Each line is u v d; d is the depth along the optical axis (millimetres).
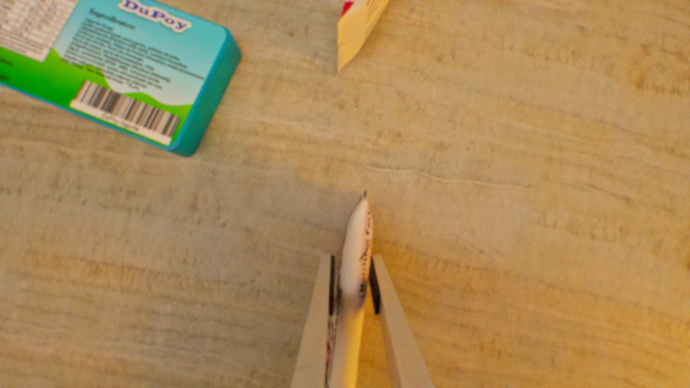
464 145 173
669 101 180
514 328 160
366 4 141
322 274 128
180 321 157
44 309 156
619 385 157
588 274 165
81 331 155
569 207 170
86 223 162
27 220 162
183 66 156
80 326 155
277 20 181
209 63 157
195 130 160
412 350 88
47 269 158
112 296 157
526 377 157
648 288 165
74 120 170
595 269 165
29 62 154
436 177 170
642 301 164
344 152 171
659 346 161
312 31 181
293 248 163
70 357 153
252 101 174
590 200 171
